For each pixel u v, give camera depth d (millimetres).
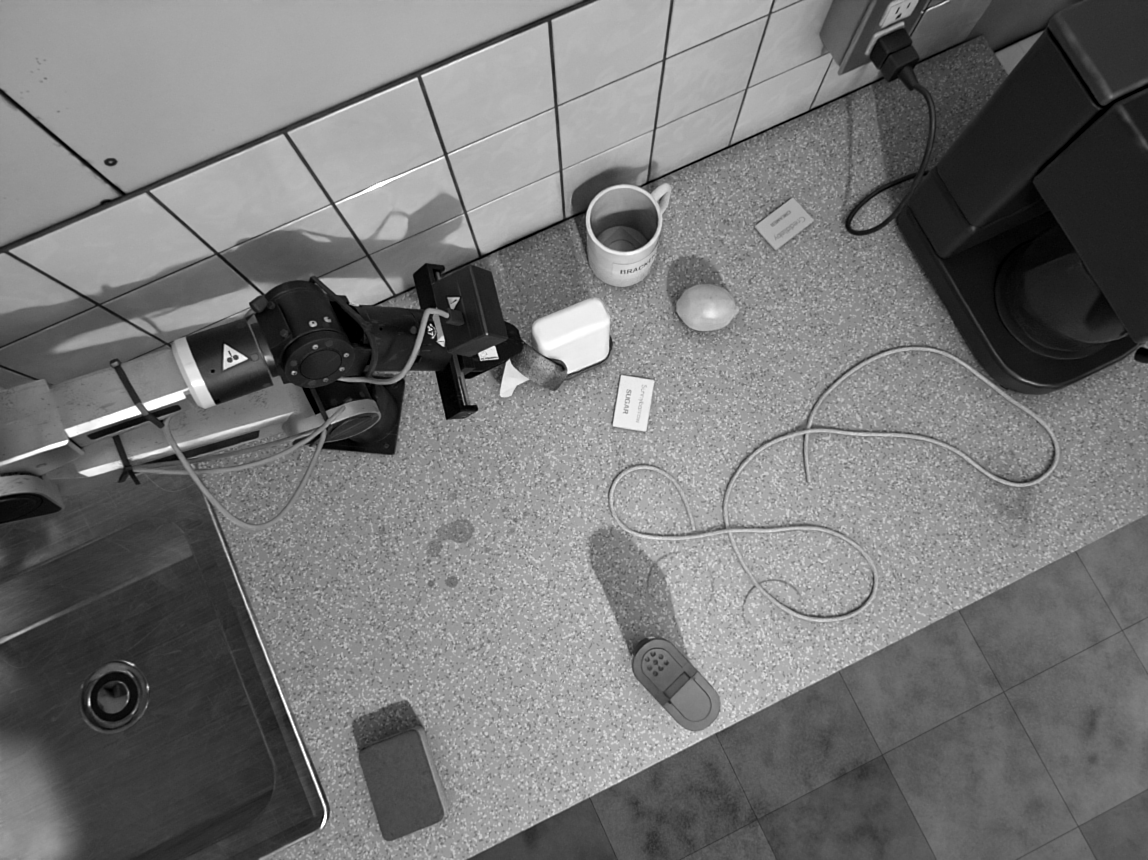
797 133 954
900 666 1714
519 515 871
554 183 842
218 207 633
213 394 604
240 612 850
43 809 977
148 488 877
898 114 958
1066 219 675
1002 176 724
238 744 990
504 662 842
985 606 1737
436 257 876
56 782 983
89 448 643
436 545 865
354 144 636
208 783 982
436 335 703
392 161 679
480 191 789
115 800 979
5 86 458
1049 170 669
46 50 448
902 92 963
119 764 987
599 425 889
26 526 870
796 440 884
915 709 1698
